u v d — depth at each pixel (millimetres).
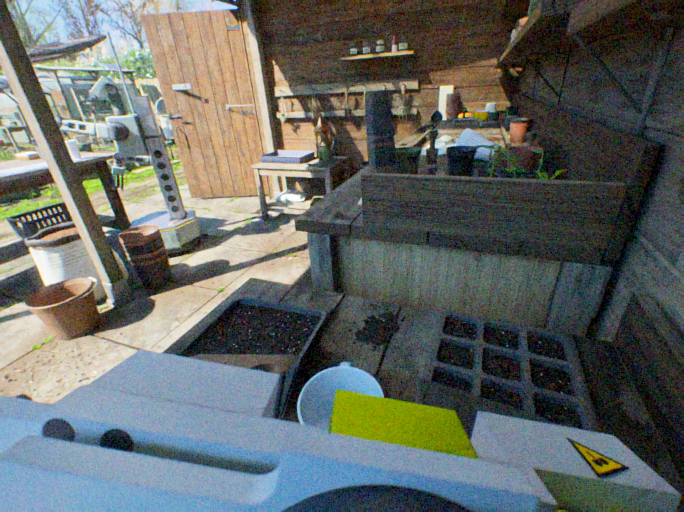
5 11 1395
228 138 3688
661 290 436
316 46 2864
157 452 65
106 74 13047
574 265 562
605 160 586
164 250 2164
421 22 2511
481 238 601
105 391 73
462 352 421
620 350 455
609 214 510
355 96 2932
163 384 80
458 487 53
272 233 2942
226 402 78
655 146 454
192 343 457
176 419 68
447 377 385
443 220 611
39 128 1552
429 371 388
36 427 75
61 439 64
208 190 3967
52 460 55
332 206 802
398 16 2549
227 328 492
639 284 491
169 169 2477
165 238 2508
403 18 2543
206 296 2067
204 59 3337
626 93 527
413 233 646
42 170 2184
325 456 53
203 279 2264
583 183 506
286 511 53
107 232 3176
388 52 2680
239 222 3239
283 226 3081
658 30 523
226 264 2449
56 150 1620
